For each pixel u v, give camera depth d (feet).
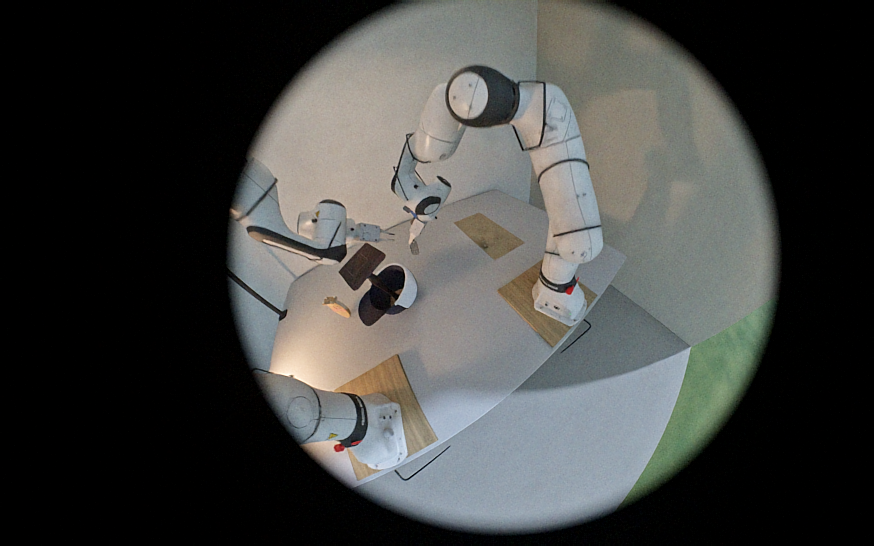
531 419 2.458
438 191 1.660
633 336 3.549
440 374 1.348
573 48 2.081
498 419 2.479
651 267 3.496
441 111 0.775
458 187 4.120
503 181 4.966
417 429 0.917
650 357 3.038
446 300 1.998
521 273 2.320
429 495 1.212
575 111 3.148
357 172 2.354
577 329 3.901
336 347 1.376
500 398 1.204
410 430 0.899
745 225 1.320
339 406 0.567
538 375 3.142
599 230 0.912
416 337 1.619
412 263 2.499
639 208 3.197
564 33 1.915
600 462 1.610
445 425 1.001
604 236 4.388
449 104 0.609
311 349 1.266
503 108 0.616
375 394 1.035
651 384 2.549
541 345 1.573
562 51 2.286
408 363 1.396
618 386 2.713
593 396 2.660
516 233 3.044
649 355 3.082
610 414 2.301
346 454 0.592
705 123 1.262
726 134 1.057
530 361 1.456
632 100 2.059
